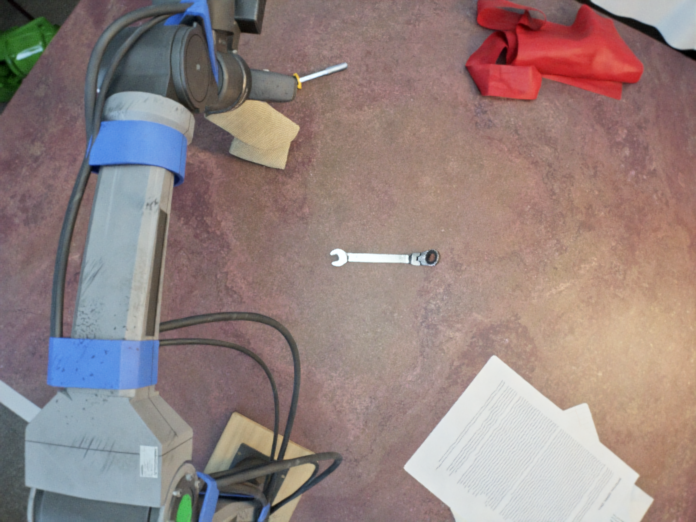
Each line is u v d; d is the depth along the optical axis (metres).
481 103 0.724
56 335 0.220
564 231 0.681
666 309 0.655
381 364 0.647
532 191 0.694
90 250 0.235
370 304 0.663
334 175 0.703
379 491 0.612
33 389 0.644
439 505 0.607
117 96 0.244
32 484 0.212
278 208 0.694
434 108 0.723
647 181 0.695
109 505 0.215
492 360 0.645
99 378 0.218
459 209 0.689
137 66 0.251
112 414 0.215
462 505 0.604
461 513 0.601
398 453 0.622
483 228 0.683
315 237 0.684
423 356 0.648
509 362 0.644
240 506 0.427
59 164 0.715
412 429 0.628
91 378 0.217
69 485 0.211
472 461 0.616
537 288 0.664
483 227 0.683
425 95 0.728
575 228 0.681
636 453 0.614
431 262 0.650
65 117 0.732
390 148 0.710
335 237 0.683
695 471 0.606
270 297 0.667
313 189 0.699
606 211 0.686
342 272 0.673
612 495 0.601
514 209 0.688
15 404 0.642
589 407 0.629
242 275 0.674
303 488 0.474
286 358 0.650
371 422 0.631
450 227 0.684
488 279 0.668
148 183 0.244
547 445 0.615
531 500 0.601
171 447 0.226
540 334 0.651
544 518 0.597
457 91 0.728
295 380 0.422
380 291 0.667
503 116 0.719
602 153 0.705
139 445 0.214
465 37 0.749
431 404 0.635
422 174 0.701
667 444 0.615
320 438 0.628
